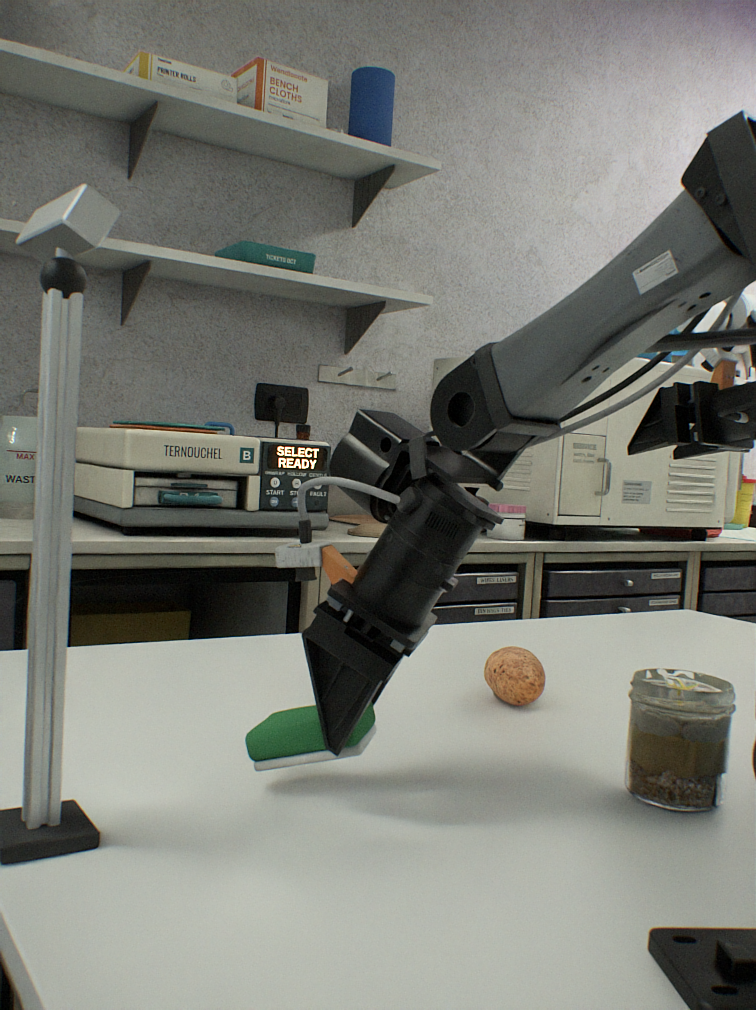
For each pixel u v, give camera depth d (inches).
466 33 90.42
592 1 98.98
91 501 62.44
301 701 37.61
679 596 83.00
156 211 75.28
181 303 77.06
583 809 27.54
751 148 18.48
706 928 19.85
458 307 92.60
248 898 20.79
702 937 19.45
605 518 76.60
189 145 76.31
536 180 96.75
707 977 17.89
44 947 18.23
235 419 80.55
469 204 92.30
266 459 61.63
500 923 20.36
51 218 21.42
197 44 75.96
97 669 40.73
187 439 58.36
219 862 22.51
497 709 38.25
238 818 25.28
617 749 33.73
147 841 23.44
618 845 25.03
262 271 71.87
